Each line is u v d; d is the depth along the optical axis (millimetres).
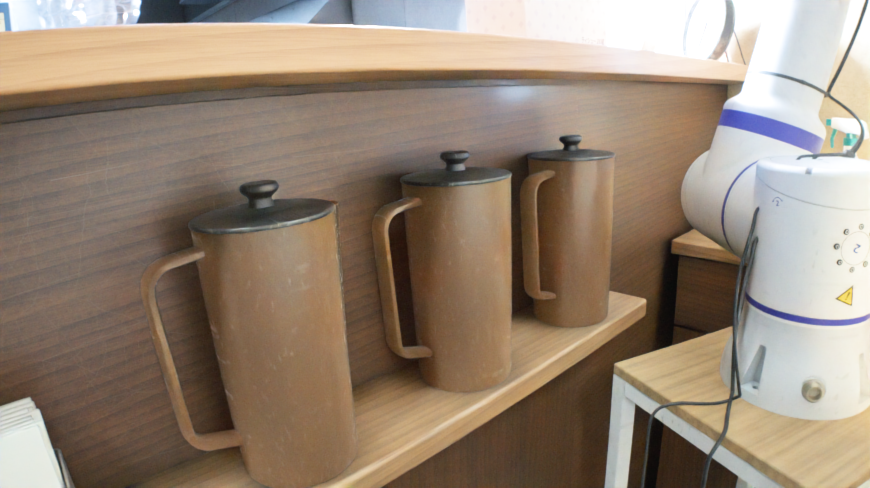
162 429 447
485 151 685
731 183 680
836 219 504
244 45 327
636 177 1010
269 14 3114
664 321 1218
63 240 373
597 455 1085
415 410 544
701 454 1156
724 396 616
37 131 349
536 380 615
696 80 958
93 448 406
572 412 946
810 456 485
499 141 701
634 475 1260
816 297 532
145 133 405
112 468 418
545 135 768
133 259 414
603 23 821
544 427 887
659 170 1079
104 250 396
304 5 2809
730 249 707
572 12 764
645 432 1256
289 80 426
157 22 4064
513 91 706
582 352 681
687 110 1146
